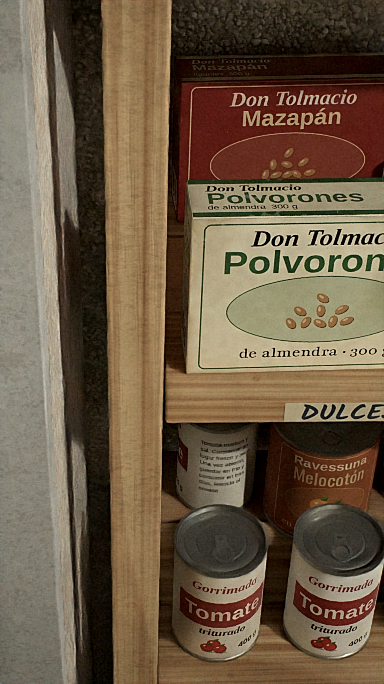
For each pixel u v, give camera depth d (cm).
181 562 90.3
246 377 74.7
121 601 84.2
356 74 84.1
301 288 71.3
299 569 91.8
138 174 62.1
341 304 72.3
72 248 88.2
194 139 85.2
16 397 58.9
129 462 75.5
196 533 92.4
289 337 73.6
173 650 96.0
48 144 61.5
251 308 71.9
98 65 91.6
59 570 69.8
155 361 70.3
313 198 69.7
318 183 71.2
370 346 74.7
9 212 52.0
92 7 88.6
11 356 57.2
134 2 56.2
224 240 68.6
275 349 74.2
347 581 89.7
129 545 80.5
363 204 69.3
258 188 70.4
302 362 75.0
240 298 71.4
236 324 72.6
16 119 49.2
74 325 91.0
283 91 83.6
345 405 73.5
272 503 106.3
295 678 94.2
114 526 79.2
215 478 105.5
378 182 71.5
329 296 71.9
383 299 72.4
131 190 62.7
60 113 72.9
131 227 64.2
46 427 60.3
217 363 74.5
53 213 65.5
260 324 72.8
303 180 71.4
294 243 69.2
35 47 53.0
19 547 65.9
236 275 70.3
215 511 94.4
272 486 105.3
